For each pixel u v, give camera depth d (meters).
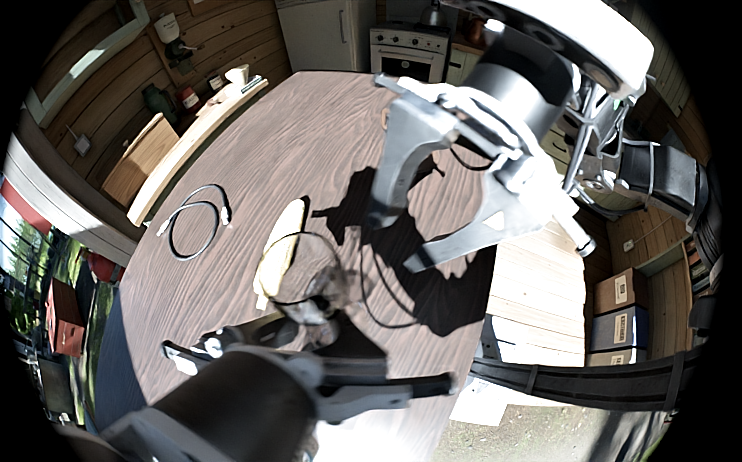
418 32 0.869
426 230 0.362
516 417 0.713
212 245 0.371
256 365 0.064
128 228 0.663
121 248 0.455
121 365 0.238
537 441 0.588
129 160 0.439
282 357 0.079
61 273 1.253
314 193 0.410
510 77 0.064
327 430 0.226
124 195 0.460
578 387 0.143
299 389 0.066
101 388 0.185
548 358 0.838
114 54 0.224
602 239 1.130
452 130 0.108
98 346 0.861
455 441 0.712
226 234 0.381
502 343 0.539
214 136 0.691
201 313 0.310
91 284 1.171
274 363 0.069
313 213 0.389
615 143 0.095
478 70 0.076
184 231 0.392
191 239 0.381
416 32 0.873
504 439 0.660
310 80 0.669
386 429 0.224
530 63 0.056
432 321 0.294
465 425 0.751
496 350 0.497
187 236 0.386
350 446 0.213
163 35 0.365
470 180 0.408
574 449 0.431
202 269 0.349
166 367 0.257
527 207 0.086
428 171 0.422
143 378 0.236
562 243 1.158
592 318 0.878
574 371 0.168
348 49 1.047
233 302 0.319
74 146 0.247
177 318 0.304
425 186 0.404
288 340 0.155
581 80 0.072
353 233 0.366
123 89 0.381
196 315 0.308
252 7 0.712
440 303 0.305
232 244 0.370
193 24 0.494
